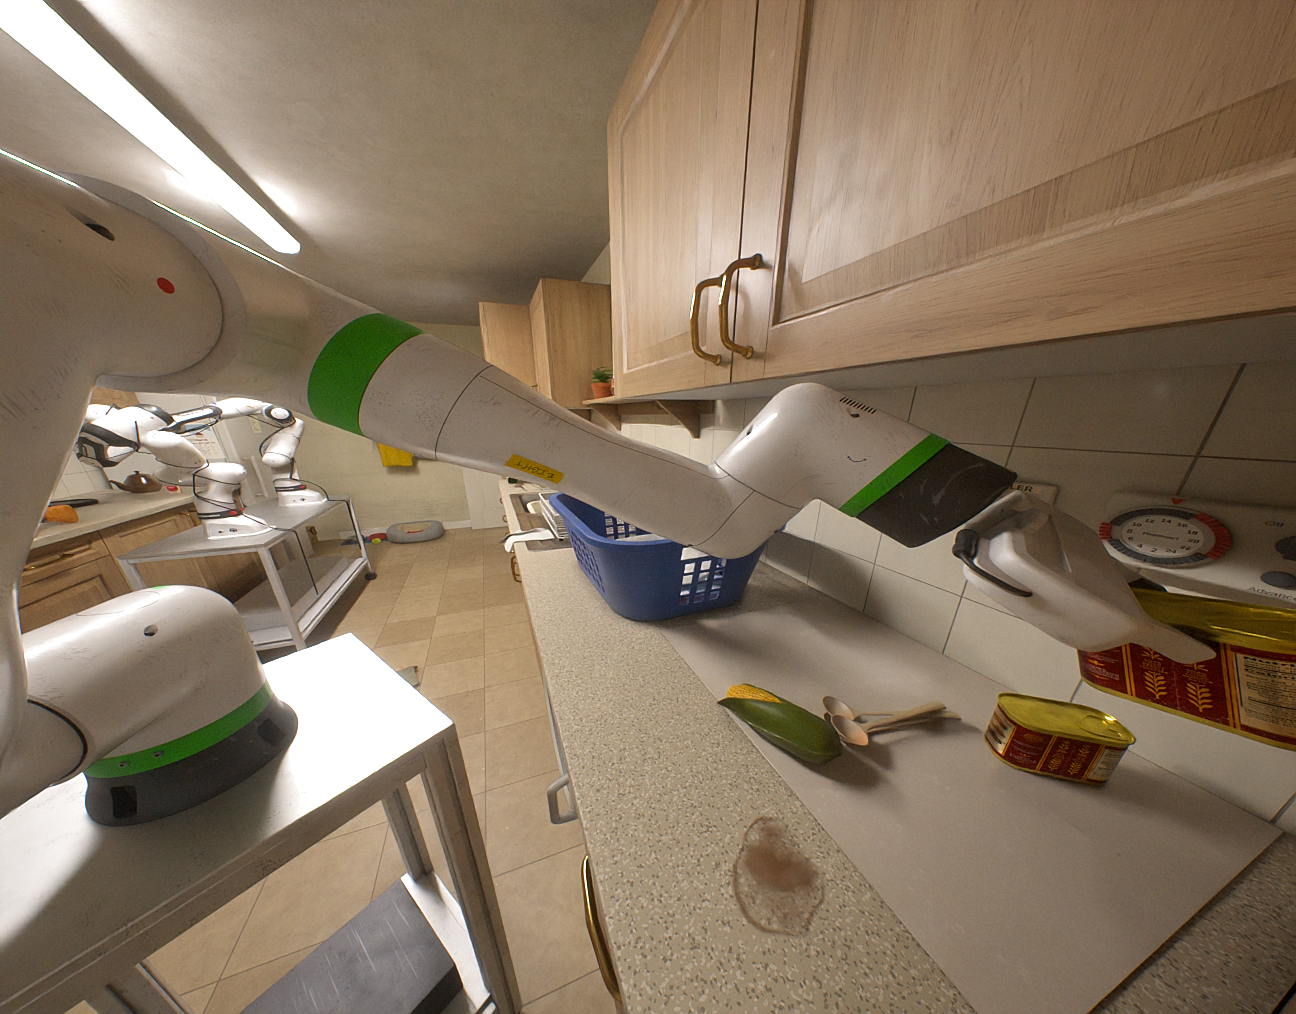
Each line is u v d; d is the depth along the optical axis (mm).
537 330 2047
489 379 302
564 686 575
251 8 761
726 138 486
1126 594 223
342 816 396
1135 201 208
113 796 356
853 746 465
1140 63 196
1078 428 462
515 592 2504
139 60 869
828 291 388
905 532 297
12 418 151
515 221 1599
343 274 2177
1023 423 509
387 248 1846
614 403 1853
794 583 919
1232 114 176
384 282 2311
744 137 457
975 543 254
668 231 652
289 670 577
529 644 1932
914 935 296
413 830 818
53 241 138
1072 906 313
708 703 539
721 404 1140
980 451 557
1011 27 238
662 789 415
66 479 2029
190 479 1512
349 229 1657
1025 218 247
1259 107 170
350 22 789
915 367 371
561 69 900
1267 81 167
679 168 595
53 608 1355
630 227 790
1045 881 330
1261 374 350
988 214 261
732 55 457
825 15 350
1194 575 378
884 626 726
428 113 1027
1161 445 407
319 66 887
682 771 436
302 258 1955
